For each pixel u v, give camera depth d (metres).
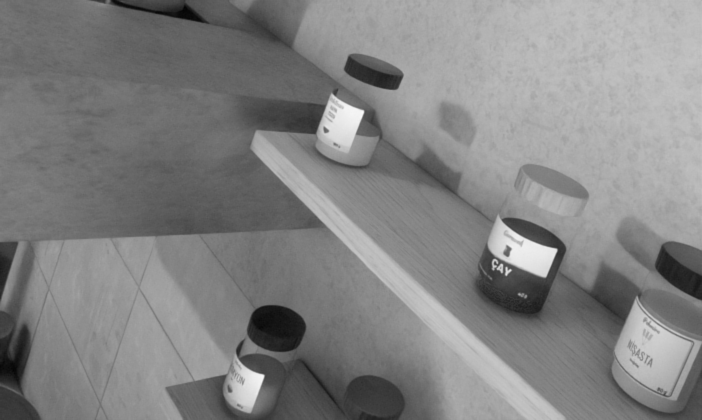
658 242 0.509
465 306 0.437
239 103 0.600
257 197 0.645
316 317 0.715
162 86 0.543
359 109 0.582
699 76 0.518
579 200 0.453
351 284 0.693
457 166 0.642
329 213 0.508
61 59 0.508
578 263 0.545
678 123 0.520
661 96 0.533
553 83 0.596
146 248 0.961
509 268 0.447
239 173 0.622
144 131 0.543
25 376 1.141
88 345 1.015
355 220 0.495
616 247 0.528
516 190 0.462
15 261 1.265
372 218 0.510
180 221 0.591
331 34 0.799
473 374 0.582
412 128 0.687
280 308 0.636
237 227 0.638
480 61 0.652
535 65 0.612
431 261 0.480
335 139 0.583
